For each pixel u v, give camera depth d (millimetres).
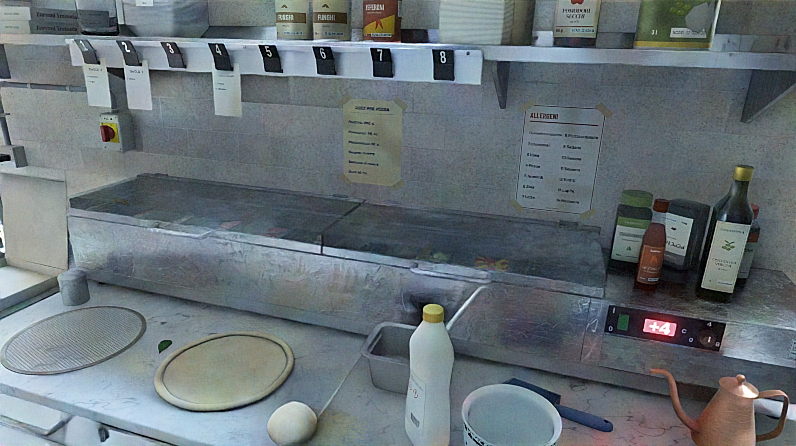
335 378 1207
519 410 992
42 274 1689
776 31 1181
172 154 1824
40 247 1674
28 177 1622
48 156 2014
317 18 1288
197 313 1478
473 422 981
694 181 1329
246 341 1337
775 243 1315
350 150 1601
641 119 1323
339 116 1581
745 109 1229
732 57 956
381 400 1137
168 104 1763
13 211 1694
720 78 1242
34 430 1137
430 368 926
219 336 1348
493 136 1454
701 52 969
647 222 1229
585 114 1358
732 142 1276
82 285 1500
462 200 1541
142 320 1427
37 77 1908
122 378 1188
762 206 1299
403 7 1422
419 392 963
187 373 1203
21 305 1497
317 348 1324
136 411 1084
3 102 2000
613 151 1368
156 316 1456
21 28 1458
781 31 1178
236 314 1477
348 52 1161
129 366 1230
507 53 1076
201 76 1689
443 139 1502
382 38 1271
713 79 1248
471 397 960
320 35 1296
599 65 1315
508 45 1137
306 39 1359
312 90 1582
